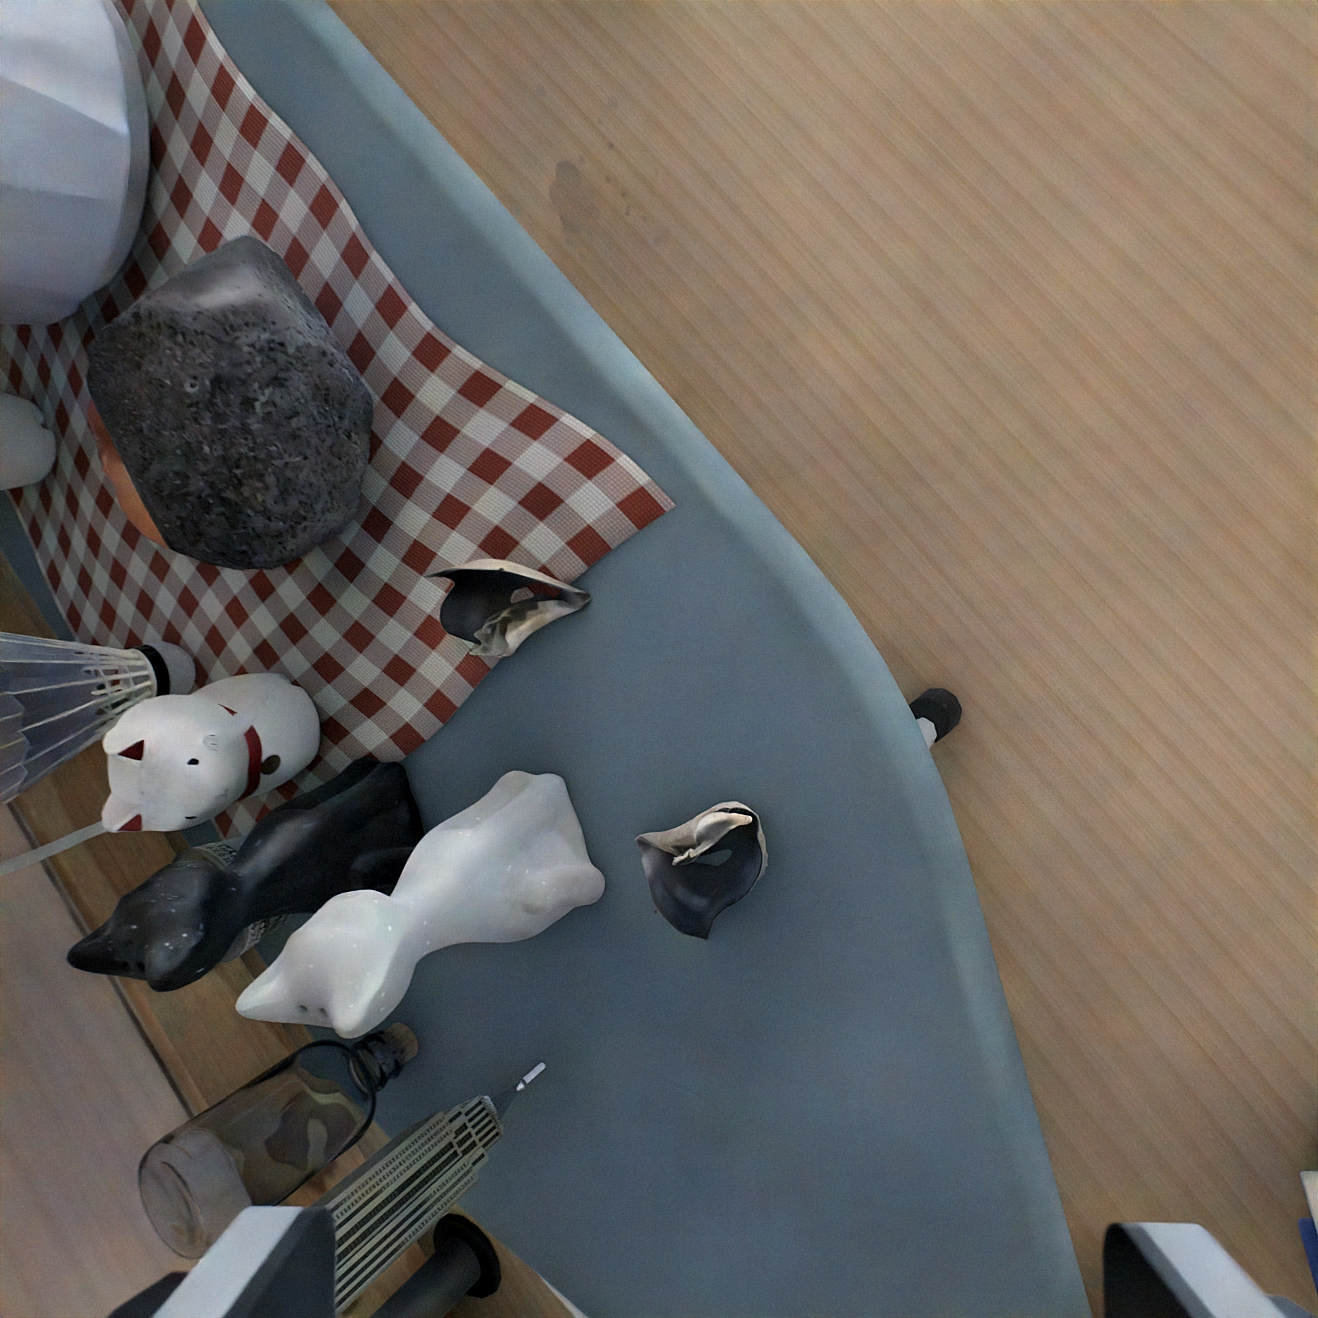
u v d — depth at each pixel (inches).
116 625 17.55
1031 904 13.23
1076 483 11.94
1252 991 12.00
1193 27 10.48
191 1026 21.87
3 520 18.97
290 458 11.48
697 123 13.57
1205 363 11.01
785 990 11.58
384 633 13.92
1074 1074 13.37
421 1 15.58
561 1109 13.96
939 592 13.06
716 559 10.95
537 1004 13.81
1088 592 12.10
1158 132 10.82
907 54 12.00
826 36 12.46
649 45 13.72
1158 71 10.72
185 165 14.27
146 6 14.05
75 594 18.06
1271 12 10.12
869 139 12.42
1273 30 10.14
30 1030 20.55
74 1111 20.15
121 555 17.03
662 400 11.23
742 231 13.53
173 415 11.44
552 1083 13.96
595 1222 14.04
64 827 22.86
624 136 14.18
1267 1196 12.37
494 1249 20.65
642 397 11.14
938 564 13.00
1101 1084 13.20
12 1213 18.54
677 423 11.12
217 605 15.88
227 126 13.62
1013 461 12.26
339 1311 10.26
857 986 11.06
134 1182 20.03
